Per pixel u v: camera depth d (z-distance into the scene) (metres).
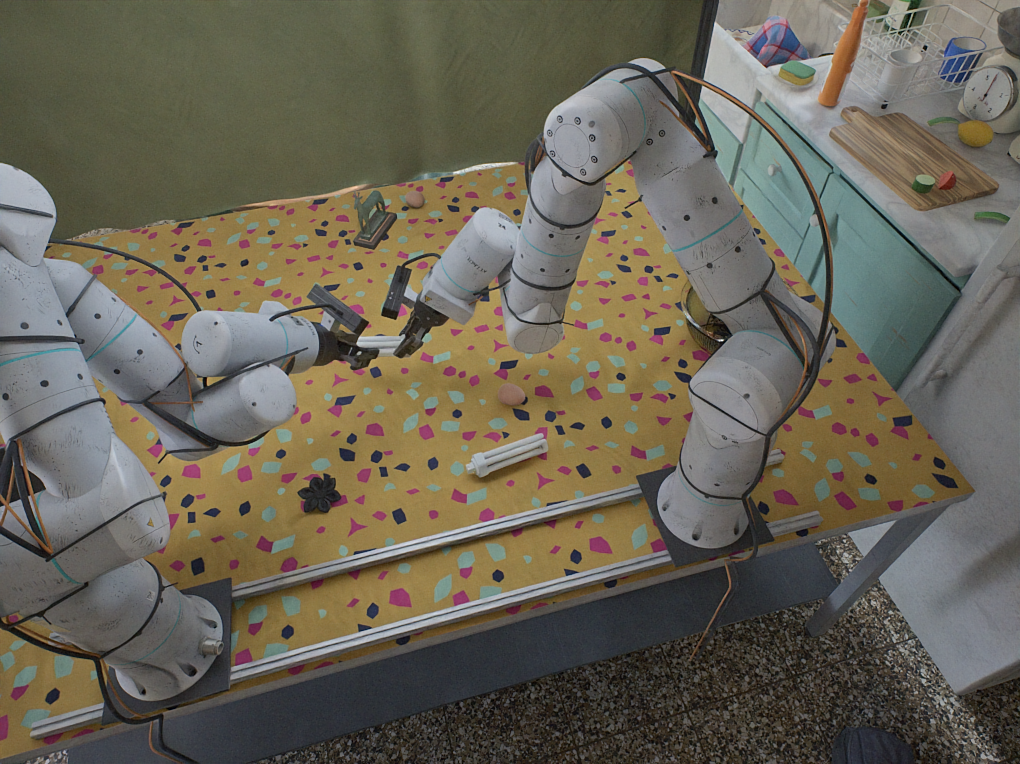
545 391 1.414
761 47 2.336
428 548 1.183
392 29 1.608
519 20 1.654
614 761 1.699
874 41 2.147
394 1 1.567
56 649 0.844
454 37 1.658
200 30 1.515
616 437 1.335
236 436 1.009
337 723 1.565
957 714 1.746
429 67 1.696
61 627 0.827
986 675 1.613
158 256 1.734
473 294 1.196
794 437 1.322
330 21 1.567
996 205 1.601
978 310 1.323
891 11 2.134
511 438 1.341
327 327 1.176
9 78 1.497
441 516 1.237
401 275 1.254
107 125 1.612
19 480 0.747
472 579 1.159
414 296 1.272
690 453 1.036
